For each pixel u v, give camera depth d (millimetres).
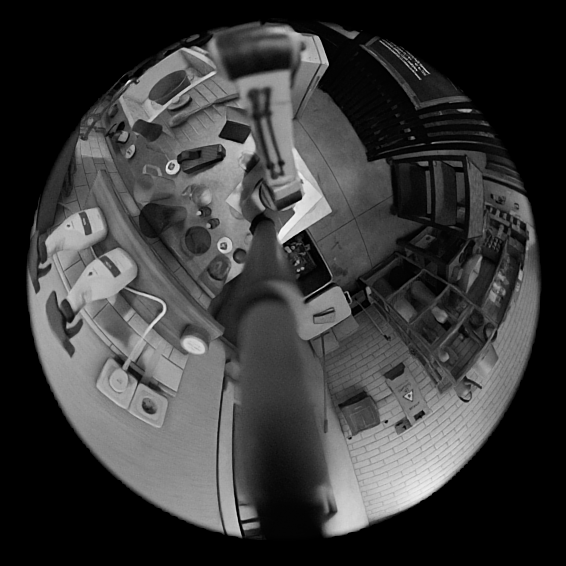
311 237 953
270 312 82
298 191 289
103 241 201
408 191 1240
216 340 566
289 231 658
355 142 1146
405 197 1272
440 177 739
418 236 1534
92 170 163
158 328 328
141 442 101
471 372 518
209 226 512
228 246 603
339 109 948
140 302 287
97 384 92
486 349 380
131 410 130
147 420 146
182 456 152
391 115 557
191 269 609
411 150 676
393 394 954
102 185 142
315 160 1235
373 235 1652
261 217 428
